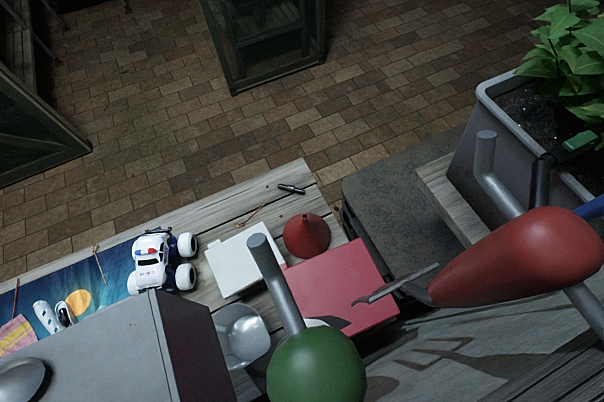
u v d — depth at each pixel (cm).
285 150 186.4
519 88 41.4
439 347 36.2
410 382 28.4
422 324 66.7
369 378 40.2
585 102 31.8
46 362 24.8
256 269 64.7
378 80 212.0
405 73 214.2
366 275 52.2
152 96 212.0
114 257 75.7
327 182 174.9
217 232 77.9
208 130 195.9
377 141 187.3
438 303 19.1
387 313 49.3
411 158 92.1
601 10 239.6
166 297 29.0
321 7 182.8
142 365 24.5
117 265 74.7
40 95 216.2
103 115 205.1
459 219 51.1
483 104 38.4
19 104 147.7
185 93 212.2
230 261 65.7
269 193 82.8
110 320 26.2
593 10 35.5
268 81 215.0
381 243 81.2
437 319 61.7
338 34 236.6
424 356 35.8
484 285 12.9
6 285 73.4
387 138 188.1
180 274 67.3
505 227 11.3
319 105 202.7
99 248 77.0
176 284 67.5
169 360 24.6
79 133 183.0
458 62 217.5
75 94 215.4
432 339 43.5
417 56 221.8
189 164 184.0
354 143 187.1
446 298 17.2
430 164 56.3
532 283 10.5
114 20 255.0
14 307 70.2
